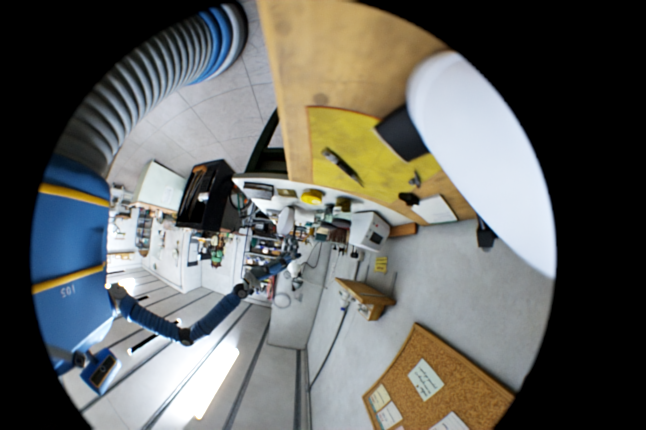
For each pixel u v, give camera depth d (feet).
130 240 6.333
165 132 1.282
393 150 0.252
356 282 2.265
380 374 0.934
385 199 0.801
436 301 0.630
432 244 0.795
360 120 0.239
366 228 1.303
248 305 10.244
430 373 0.302
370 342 1.506
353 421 0.646
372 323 1.660
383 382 0.772
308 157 0.601
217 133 2.376
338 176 0.731
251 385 3.091
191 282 9.373
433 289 0.708
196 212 5.636
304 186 1.135
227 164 4.472
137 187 2.369
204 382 2.369
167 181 3.878
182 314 5.790
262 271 1.854
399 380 0.583
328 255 5.617
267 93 1.135
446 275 0.568
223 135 2.550
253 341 6.010
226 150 3.470
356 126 0.279
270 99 1.337
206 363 3.353
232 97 1.078
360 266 2.626
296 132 0.404
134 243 7.049
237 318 7.864
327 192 1.161
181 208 4.343
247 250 10.491
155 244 9.629
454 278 0.464
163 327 1.015
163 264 8.209
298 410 2.216
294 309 5.853
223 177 4.617
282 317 5.910
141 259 8.484
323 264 5.653
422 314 0.767
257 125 2.308
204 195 4.435
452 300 0.437
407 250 1.232
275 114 1.078
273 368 4.343
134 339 1.749
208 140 2.618
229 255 10.599
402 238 1.352
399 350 0.838
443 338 0.388
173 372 1.956
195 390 1.812
